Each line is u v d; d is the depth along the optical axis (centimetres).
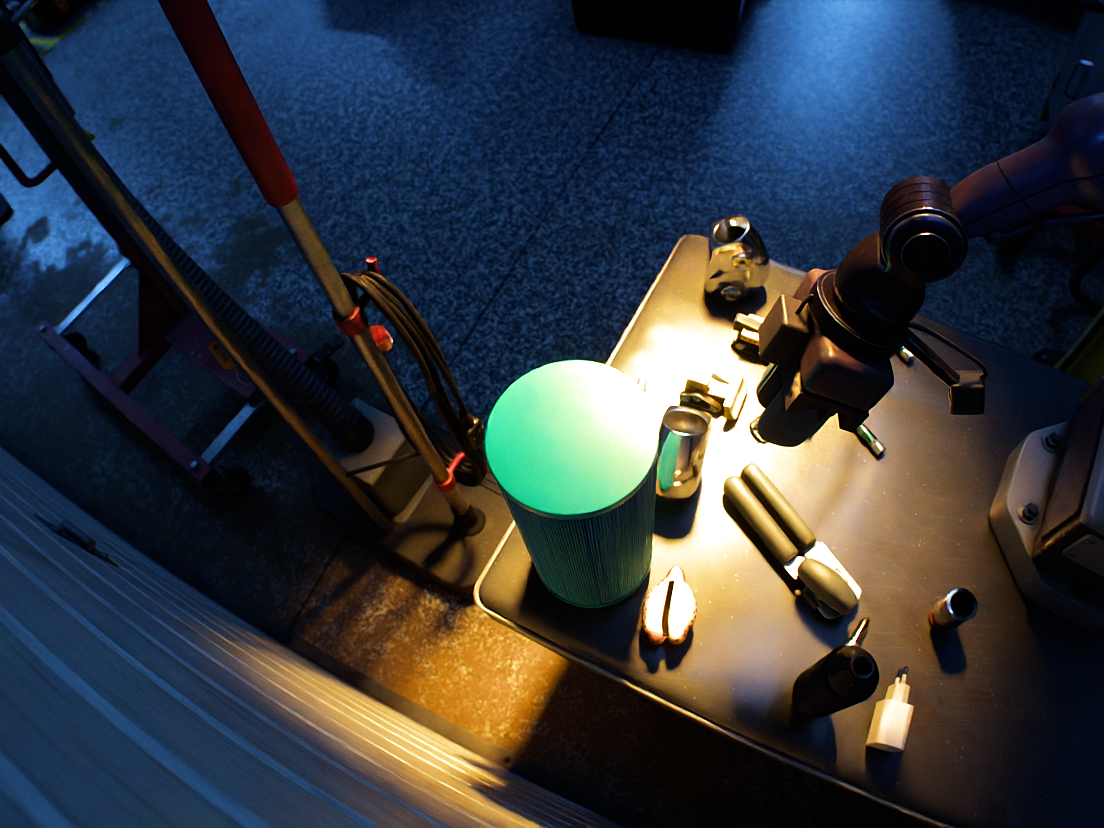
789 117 184.3
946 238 35.6
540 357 151.5
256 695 48.4
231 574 132.7
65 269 185.5
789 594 70.3
